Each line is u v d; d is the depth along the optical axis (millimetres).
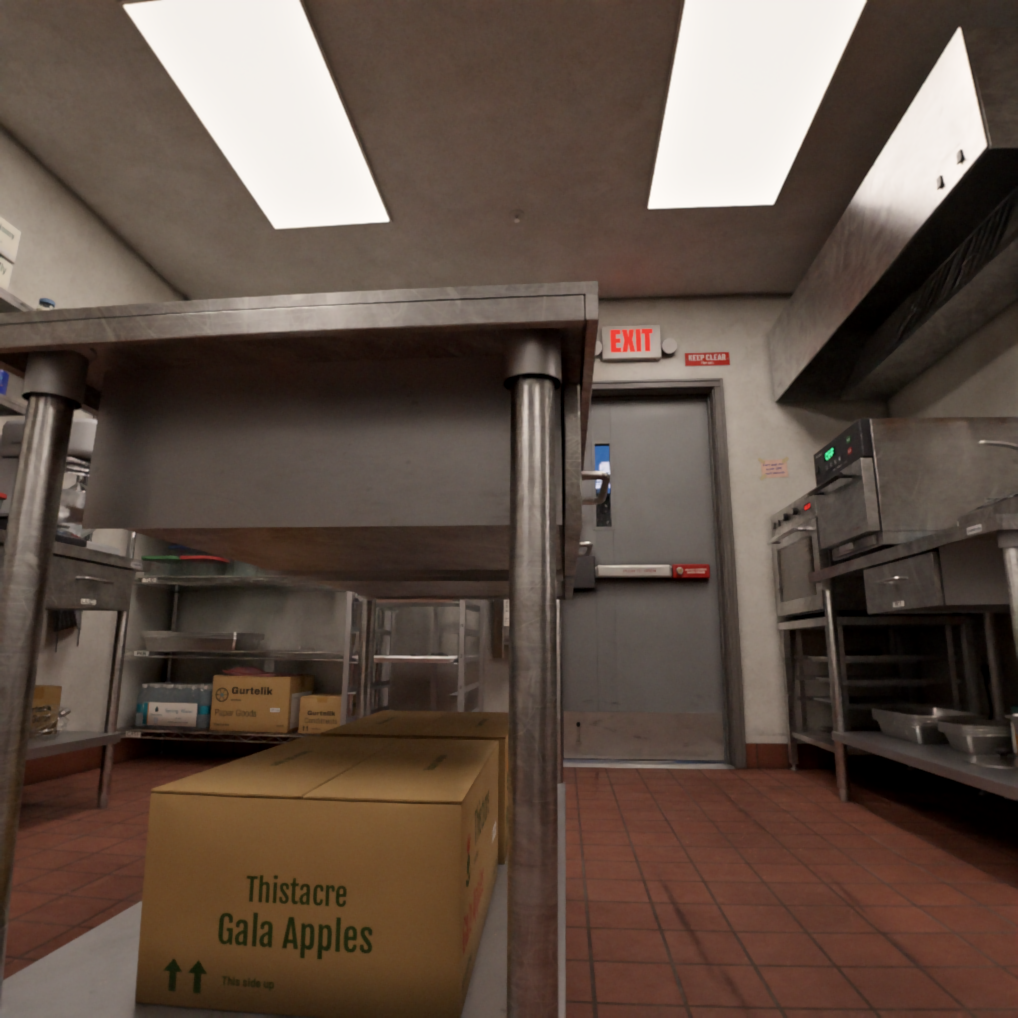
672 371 3647
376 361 691
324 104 2388
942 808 2315
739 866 1727
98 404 772
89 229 2967
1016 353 2460
